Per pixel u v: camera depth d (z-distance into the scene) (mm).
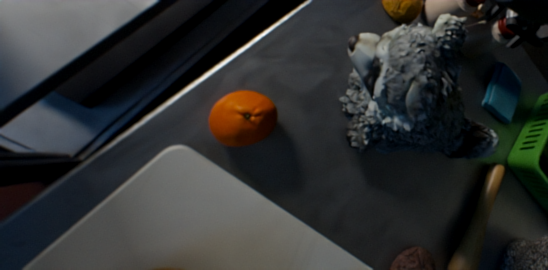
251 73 361
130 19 407
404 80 278
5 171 452
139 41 764
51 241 254
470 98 570
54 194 259
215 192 312
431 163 494
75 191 266
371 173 431
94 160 275
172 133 310
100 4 392
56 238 256
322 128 400
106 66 722
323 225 382
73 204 264
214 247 305
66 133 733
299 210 369
